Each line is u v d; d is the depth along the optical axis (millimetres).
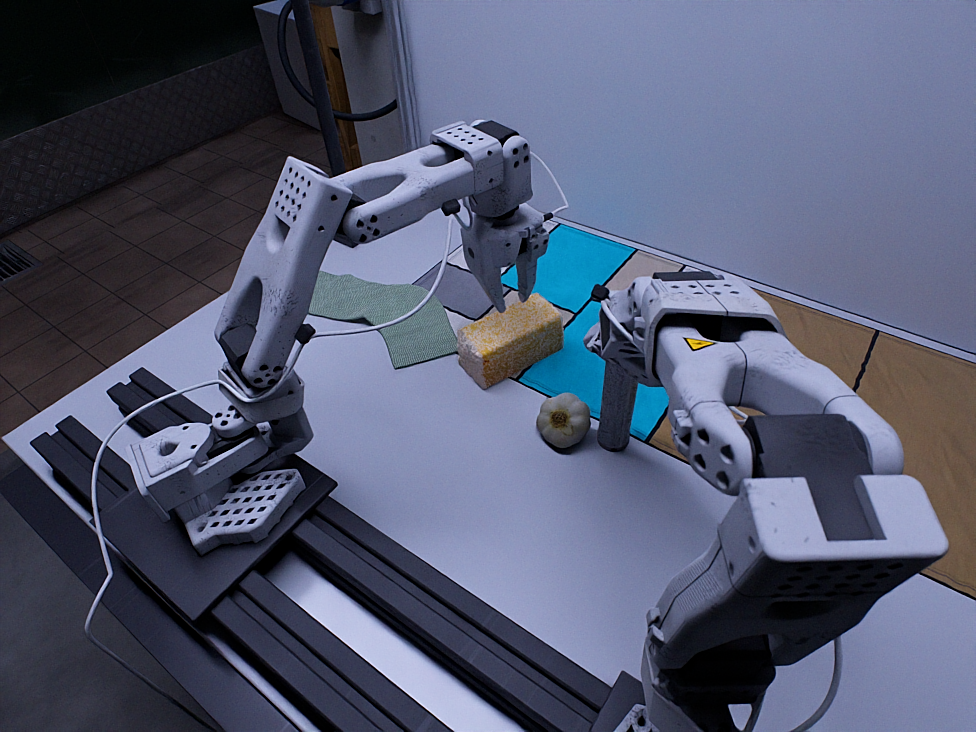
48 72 2185
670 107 645
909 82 509
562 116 729
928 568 452
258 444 440
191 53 2574
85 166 2414
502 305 563
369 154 1468
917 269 596
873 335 636
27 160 2241
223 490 448
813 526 160
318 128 2788
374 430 572
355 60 1307
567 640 428
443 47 769
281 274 373
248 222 2241
